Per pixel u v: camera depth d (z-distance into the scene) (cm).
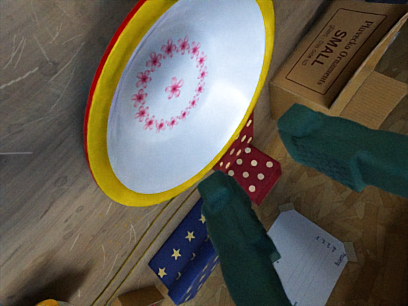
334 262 50.8
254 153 46.3
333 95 38.6
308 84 40.5
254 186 44.2
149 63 20.5
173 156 27.7
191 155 29.2
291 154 12.9
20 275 23.3
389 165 8.8
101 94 13.6
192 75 25.5
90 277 32.1
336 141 10.3
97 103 13.7
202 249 42.6
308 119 11.3
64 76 16.5
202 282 46.9
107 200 26.5
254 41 24.9
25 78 15.0
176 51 22.1
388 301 47.6
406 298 47.5
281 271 52.5
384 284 48.4
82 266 29.5
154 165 25.2
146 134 24.8
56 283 27.6
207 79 27.8
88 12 15.6
